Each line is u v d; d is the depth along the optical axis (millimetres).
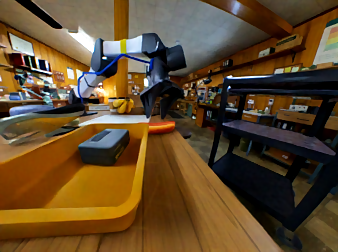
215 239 71
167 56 278
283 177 773
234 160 1050
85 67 3843
